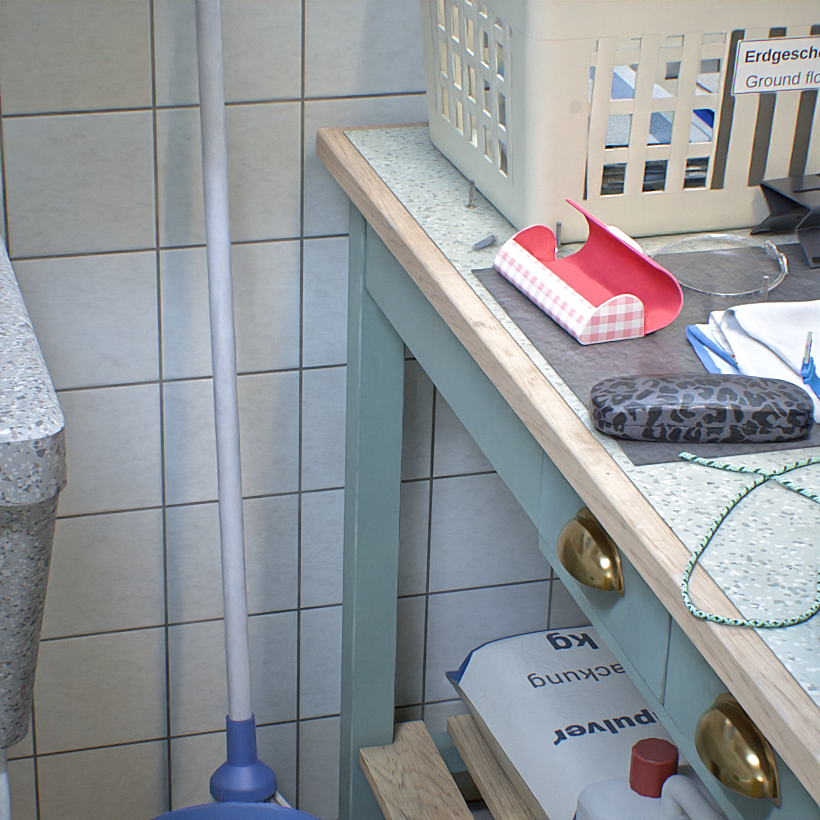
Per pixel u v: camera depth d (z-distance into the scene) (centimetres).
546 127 184.7
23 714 186.9
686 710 148.2
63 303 223.9
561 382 165.1
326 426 238.4
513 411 178.7
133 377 229.6
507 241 183.6
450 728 251.2
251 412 235.2
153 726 249.1
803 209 192.5
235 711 226.2
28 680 184.2
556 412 160.8
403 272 206.7
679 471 152.2
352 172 208.1
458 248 189.9
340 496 242.7
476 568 251.8
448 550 249.7
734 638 132.5
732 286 183.0
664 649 151.0
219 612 245.0
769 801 136.5
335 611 249.1
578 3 179.6
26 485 166.8
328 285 231.2
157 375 230.3
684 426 155.0
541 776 227.8
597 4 180.2
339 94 222.2
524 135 186.6
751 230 195.8
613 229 177.6
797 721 124.5
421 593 251.3
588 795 201.7
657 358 169.2
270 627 247.7
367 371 225.5
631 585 155.9
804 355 165.9
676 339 172.6
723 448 155.2
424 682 256.8
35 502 168.5
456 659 256.6
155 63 215.6
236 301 229.1
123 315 226.3
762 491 149.8
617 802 199.6
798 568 140.2
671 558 141.3
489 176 198.3
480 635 256.1
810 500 148.7
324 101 222.1
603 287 180.4
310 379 235.4
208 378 232.0
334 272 230.7
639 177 189.7
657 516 146.5
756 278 184.8
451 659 256.4
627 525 146.2
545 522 173.0
